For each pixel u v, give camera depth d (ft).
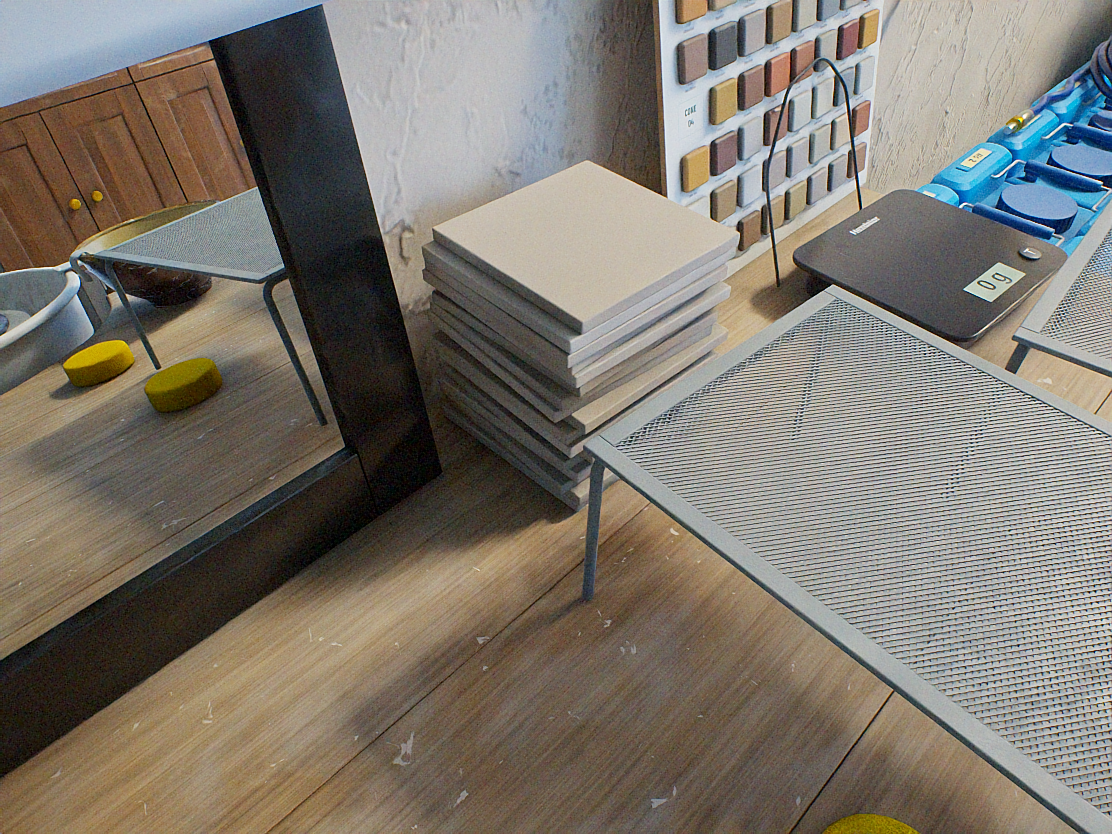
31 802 1.411
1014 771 0.996
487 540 1.816
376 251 1.601
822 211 2.831
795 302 2.458
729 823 1.382
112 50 0.592
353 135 1.481
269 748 1.478
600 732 1.497
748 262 2.602
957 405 1.472
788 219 2.653
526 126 2.035
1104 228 1.864
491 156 1.995
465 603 1.698
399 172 1.814
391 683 1.569
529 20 1.884
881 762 1.456
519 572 1.754
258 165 1.400
